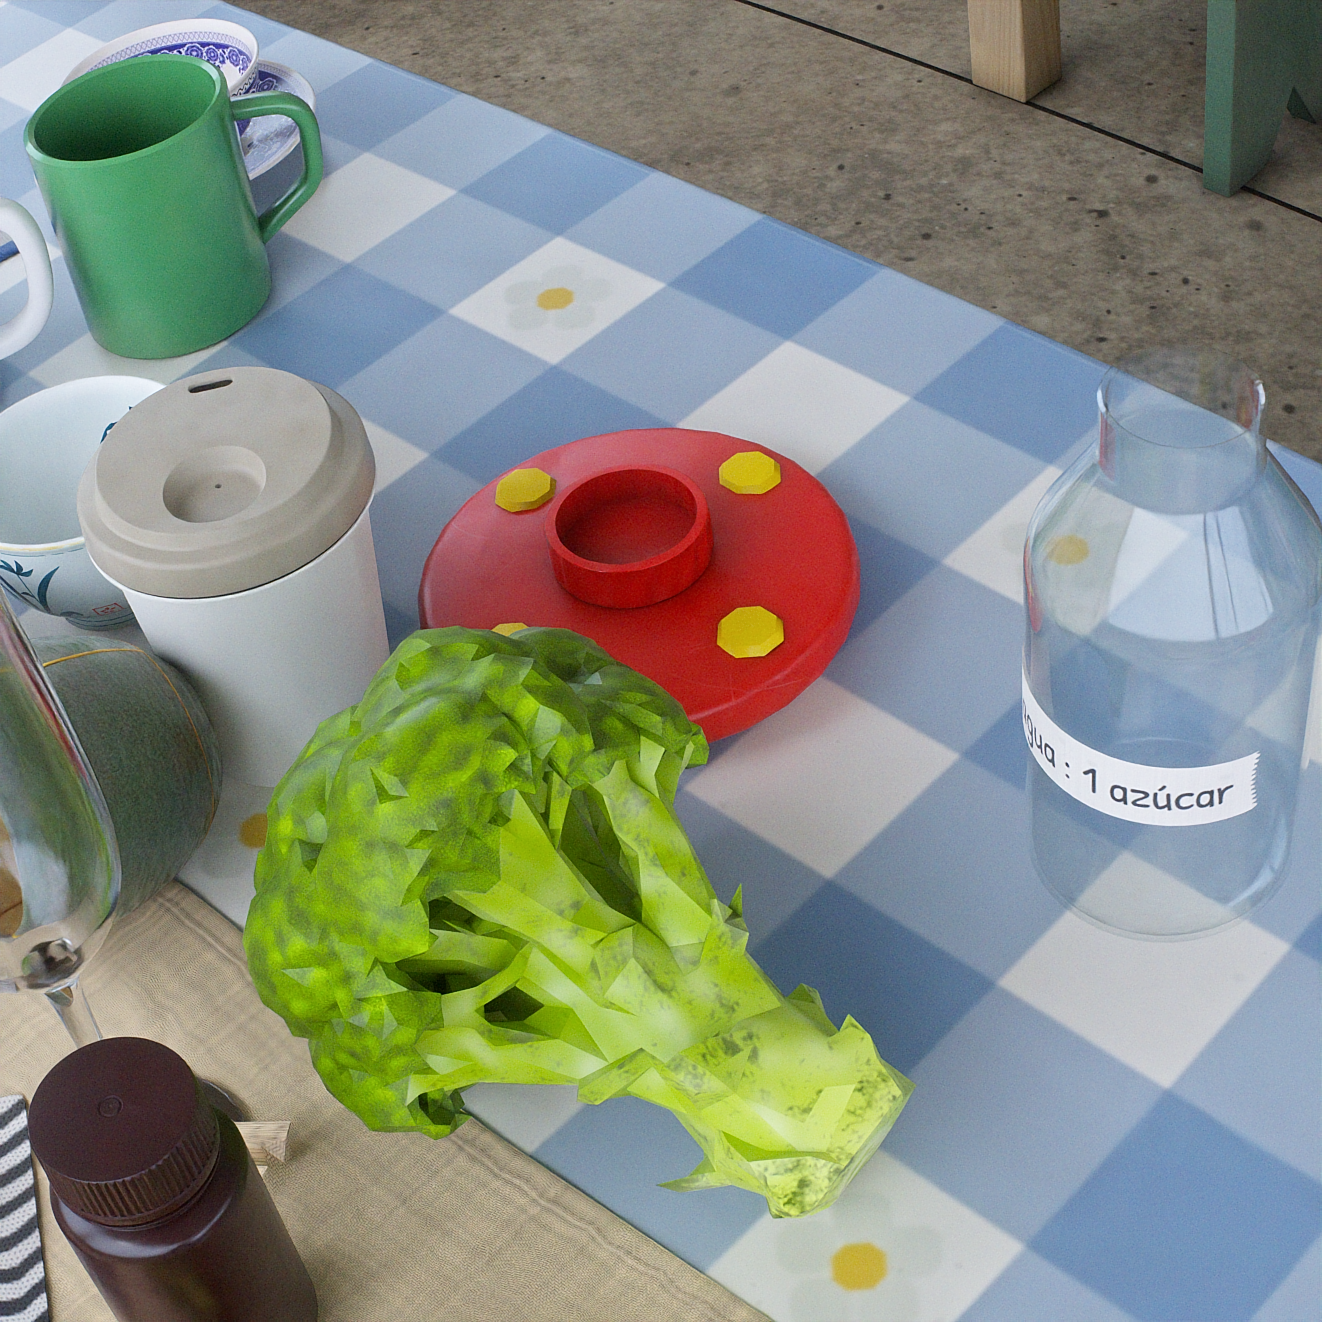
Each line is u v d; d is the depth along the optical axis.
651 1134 0.618
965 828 0.679
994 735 0.703
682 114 2.380
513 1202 0.606
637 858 0.574
